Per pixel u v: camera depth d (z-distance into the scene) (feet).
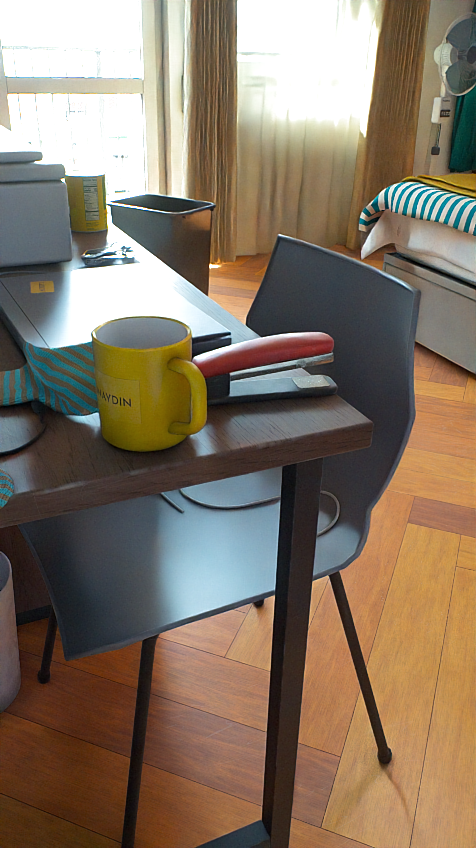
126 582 2.920
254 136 12.790
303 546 2.373
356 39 12.495
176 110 12.408
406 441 2.913
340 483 3.363
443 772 3.856
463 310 8.381
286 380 2.372
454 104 14.653
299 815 3.620
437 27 13.759
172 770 3.832
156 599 2.795
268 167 13.157
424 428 7.446
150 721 4.110
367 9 13.035
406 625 4.851
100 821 3.570
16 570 4.493
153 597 2.809
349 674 4.455
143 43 11.964
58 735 4.012
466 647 4.682
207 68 11.290
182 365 1.824
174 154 12.723
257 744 3.988
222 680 4.391
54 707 4.183
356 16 12.299
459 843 3.509
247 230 13.222
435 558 5.510
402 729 4.098
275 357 2.221
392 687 4.370
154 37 11.994
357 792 3.740
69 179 4.234
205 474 1.988
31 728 4.050
